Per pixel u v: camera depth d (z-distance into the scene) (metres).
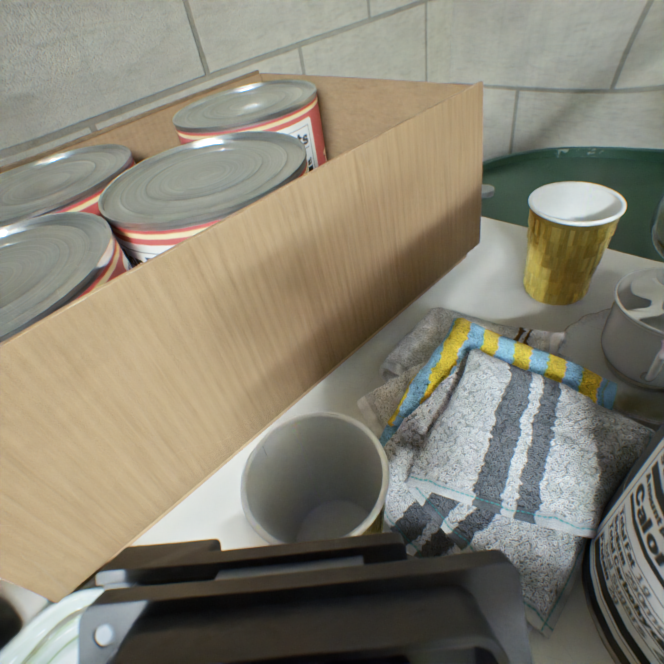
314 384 0.376
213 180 0.303
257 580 0.103
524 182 0.882
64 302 0.213
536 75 0.969
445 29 1.020
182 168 0.332
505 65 1.001
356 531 0.189
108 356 0.221
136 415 0.246
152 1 0.566
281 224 0.267
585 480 0.233
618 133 0.926
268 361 0.303
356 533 0.188
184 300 0.240
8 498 0.211
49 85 0.522
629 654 0.203
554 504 0.233
